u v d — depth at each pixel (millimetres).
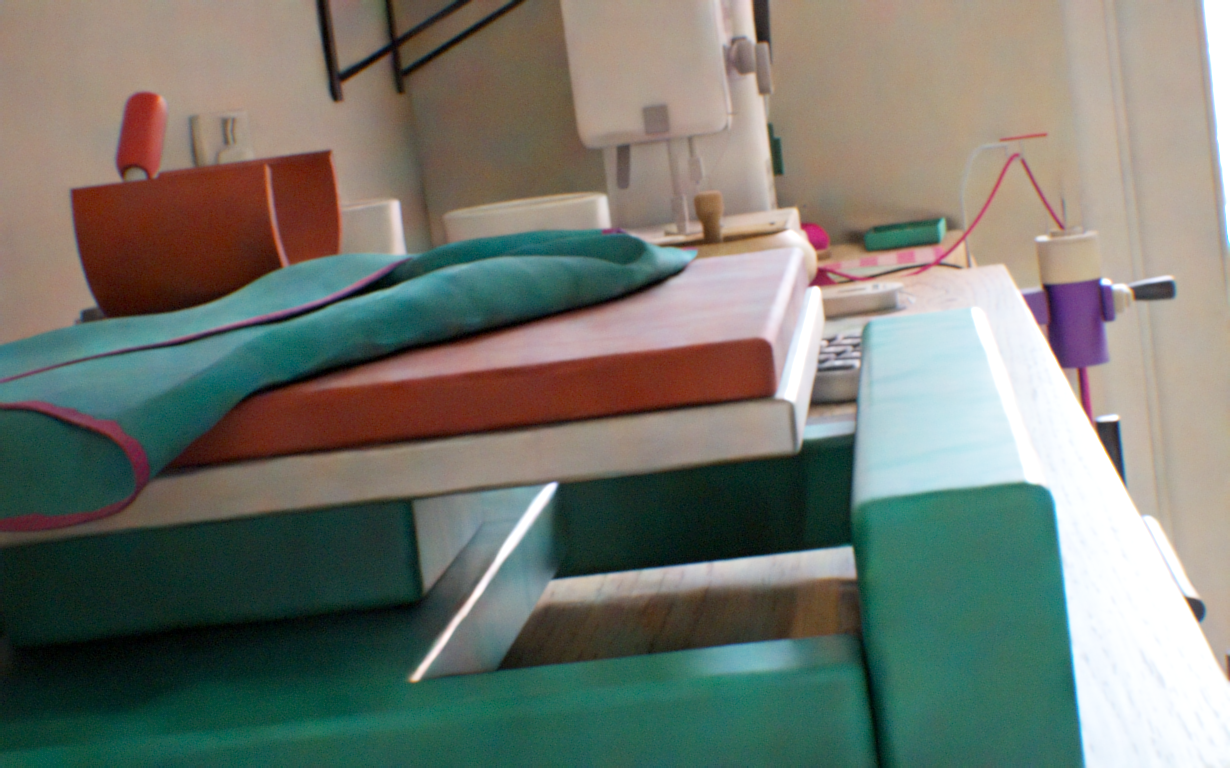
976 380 633
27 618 621
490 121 2894
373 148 2650
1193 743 563
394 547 611
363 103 2627
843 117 2859
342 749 504
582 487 789
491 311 613
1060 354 1862
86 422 535
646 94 1957
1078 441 975
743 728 496
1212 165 2929
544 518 746
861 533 491
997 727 492
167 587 617
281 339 557
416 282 600
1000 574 488
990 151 2850
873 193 2867
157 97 1578
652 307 627
